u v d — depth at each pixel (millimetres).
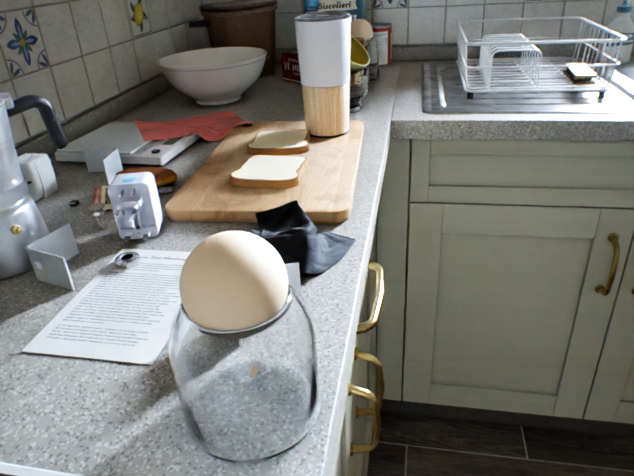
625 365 1186
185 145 900
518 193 1041
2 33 813
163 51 1331
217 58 1286
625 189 999
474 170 1044
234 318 299
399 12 1446
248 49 1260
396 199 1099
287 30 1528
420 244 1140
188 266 308
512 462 1328
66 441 362
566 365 1218
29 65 873
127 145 875
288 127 929
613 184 1003
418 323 1243
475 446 1378
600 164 989
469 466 1326
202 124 1040
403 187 1083
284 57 1327
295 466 334
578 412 1278
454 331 1244
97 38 1055
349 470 787
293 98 1187
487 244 1117
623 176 992
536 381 1268
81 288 535
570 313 1158
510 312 1188
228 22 1296
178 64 1241
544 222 1059
